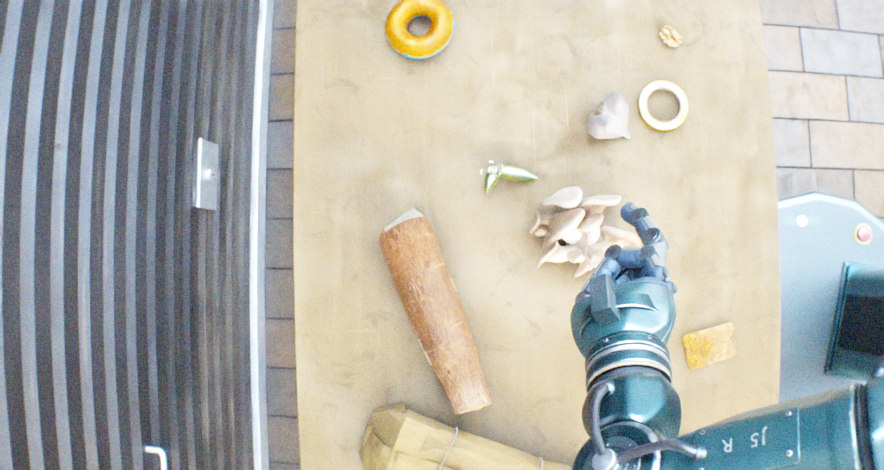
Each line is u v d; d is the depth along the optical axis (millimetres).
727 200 1009
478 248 1048
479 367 1001
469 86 1057
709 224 1011
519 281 1040
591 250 1009
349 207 1071
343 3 1084
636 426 432
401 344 1056
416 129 1064
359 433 1059
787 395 1458
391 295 1060
